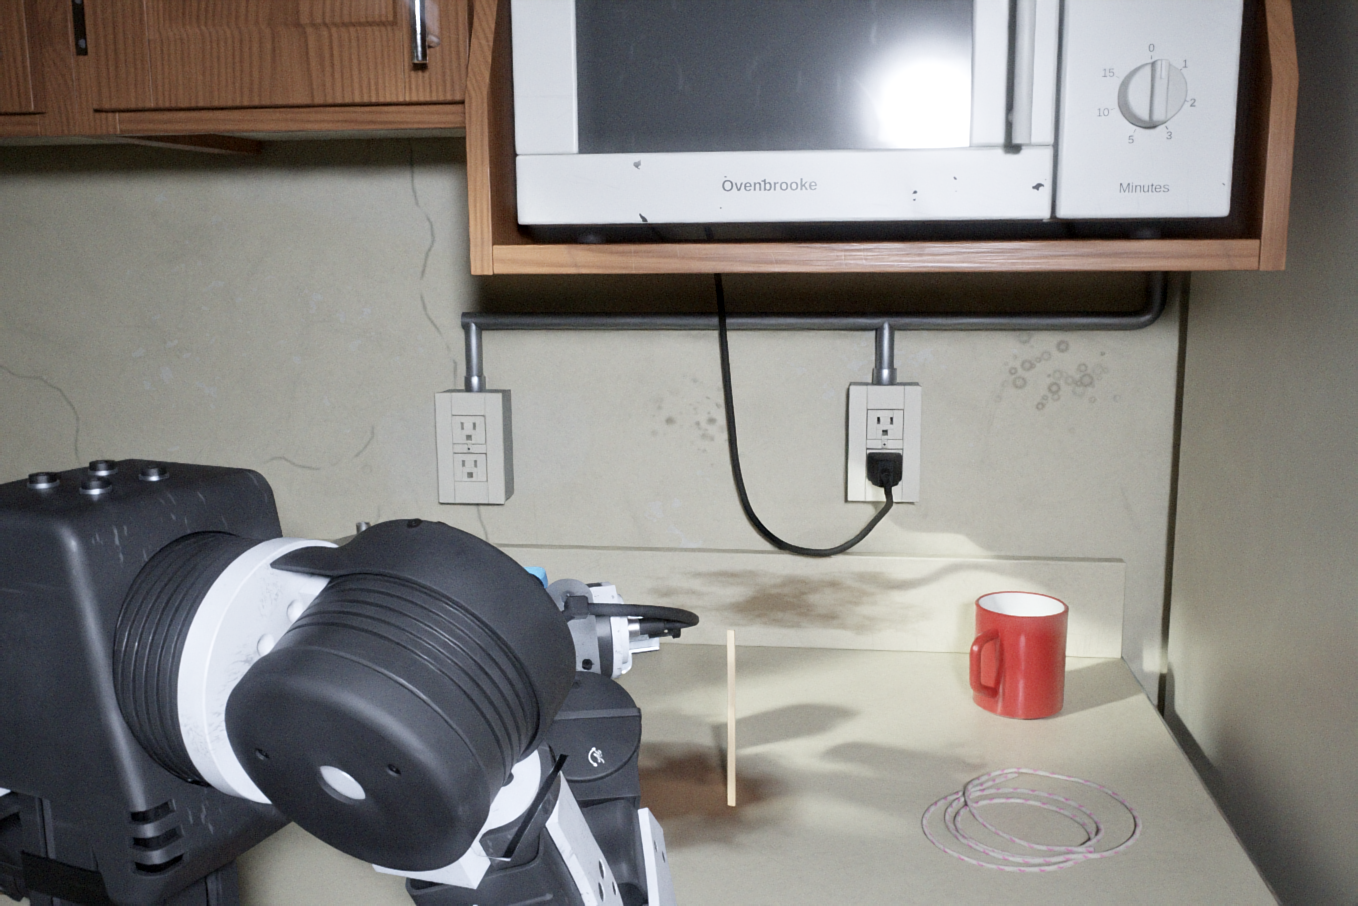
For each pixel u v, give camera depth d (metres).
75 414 1.405
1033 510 1.283
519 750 0.469
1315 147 0.863
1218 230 0.910
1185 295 1.227
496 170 0.892
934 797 0.971
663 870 0.634
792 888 0.840
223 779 0.468
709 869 0.866
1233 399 1.037
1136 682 1.210
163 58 0.994
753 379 1.297
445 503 1.365
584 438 1.332
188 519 0.514
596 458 1.334
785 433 1.303
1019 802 0.958
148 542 0.495
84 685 0.474
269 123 1.012
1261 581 0.962
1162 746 1.062
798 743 1.075
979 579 1.281
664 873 0.635
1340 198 0.818
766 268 0.861
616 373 1.315
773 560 1.306
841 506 1.308
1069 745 1.066
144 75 0.998
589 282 1.303
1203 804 0.955
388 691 0.419
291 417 1.371
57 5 1.018
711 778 1.009
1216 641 1.075
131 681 0.472
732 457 1.277
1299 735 0.878
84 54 1.020
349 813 0.456
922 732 1.096
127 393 1.392
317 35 0.974
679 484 1.327
